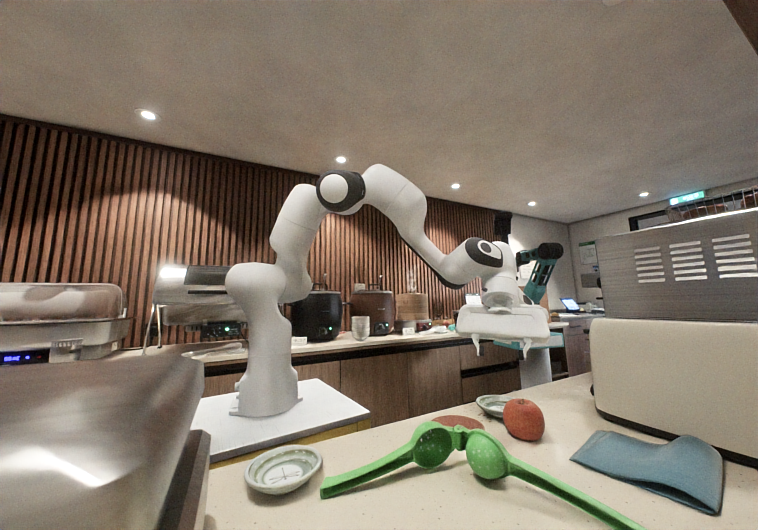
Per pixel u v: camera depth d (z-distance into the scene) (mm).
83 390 153
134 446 106
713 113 1653
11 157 1523
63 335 1210
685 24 1105
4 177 1494
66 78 1295
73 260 1579
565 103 1539
